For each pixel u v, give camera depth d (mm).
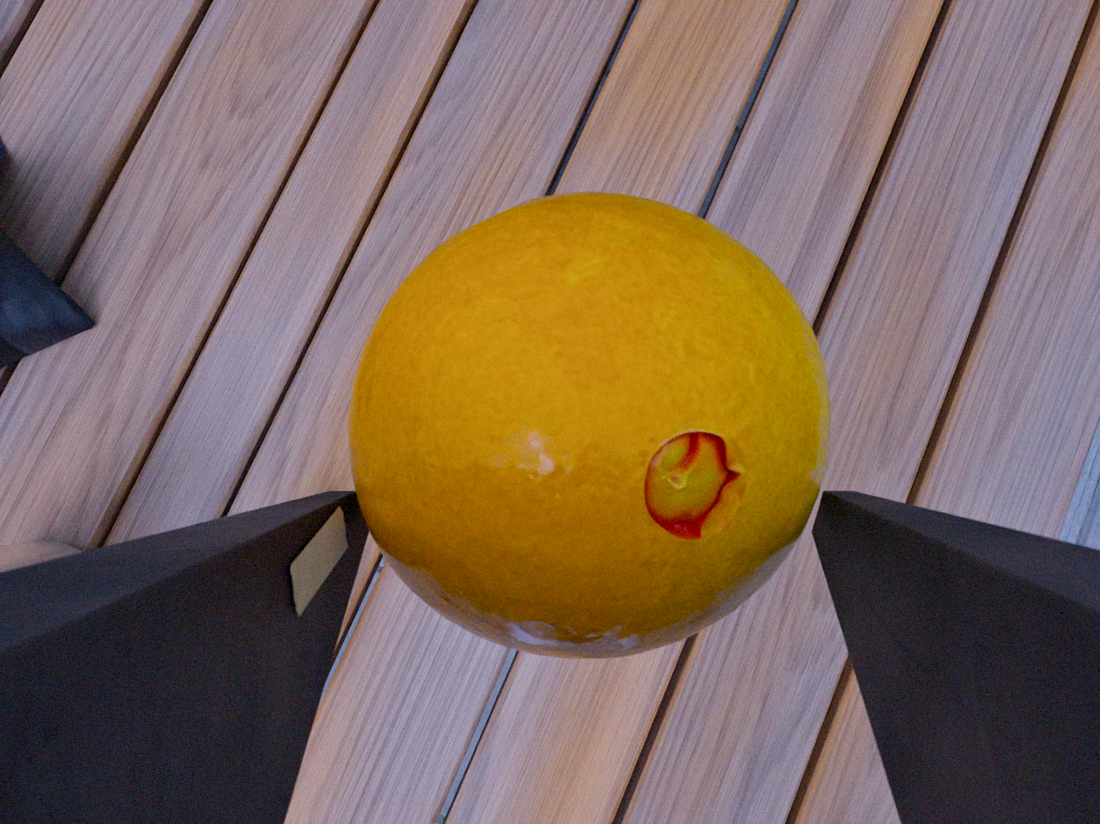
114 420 428
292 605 104
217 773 83
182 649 76
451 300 108
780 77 469
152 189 443
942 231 463
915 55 475
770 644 431
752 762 424
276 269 442
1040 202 468
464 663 422
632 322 100
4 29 450
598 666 425
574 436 96
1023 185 470
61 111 446
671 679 445
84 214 442
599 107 461
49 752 57
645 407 97
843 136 467
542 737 420
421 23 462
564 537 99
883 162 477
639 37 468
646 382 98
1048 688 67
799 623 433
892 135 484
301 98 453
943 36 477
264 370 435
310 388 435
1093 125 475
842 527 121
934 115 471
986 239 464
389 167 454
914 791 95
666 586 104
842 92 470
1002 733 75
